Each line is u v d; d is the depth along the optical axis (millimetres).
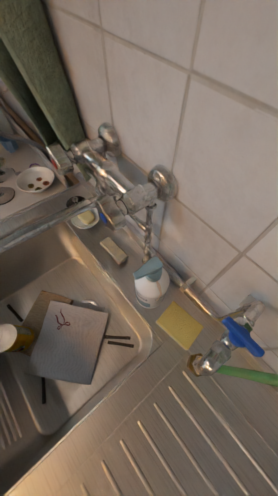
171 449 345
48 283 757
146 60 209
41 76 323
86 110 374
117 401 371
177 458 339
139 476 325
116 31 218
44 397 576
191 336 407
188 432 357
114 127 332
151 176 292
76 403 577
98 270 593
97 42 250
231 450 347
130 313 552
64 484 319
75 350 625
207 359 206
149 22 183
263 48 133
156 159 291
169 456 340
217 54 155
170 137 244
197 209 282
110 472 327
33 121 400
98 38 245
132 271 507
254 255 247
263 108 152
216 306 415
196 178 249
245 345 199
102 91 301
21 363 622
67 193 636
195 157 232
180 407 375
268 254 228
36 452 455
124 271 506
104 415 360
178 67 187
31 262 687
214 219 266
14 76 336
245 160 186
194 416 369
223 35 146
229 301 360
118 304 674
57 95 348
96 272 669
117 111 300
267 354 361
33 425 541
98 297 738
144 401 377
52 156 301
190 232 332
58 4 267
